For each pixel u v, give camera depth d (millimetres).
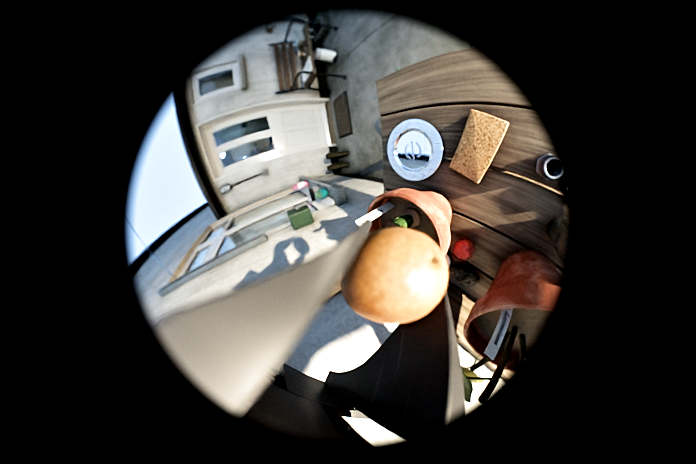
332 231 603
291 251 513
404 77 133
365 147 1347
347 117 1286
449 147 159
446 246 135
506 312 55
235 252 512
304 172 1772
